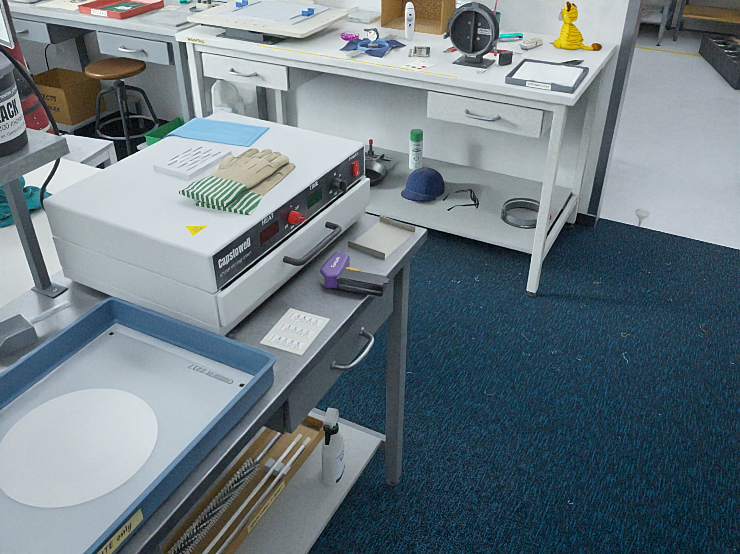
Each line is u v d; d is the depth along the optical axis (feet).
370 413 7.918
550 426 7.746
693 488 7.029
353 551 6.450
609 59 9.935
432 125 11.816
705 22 19.759
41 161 3.867
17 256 5.668
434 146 12.003
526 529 6.642
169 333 4.315
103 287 4.683
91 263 4.608
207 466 3.535
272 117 13.341
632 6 9.437
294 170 4.880
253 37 9.821
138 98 14.537
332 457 6.051
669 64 18.572
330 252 5.220
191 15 10.231
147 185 4.694
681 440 7.565
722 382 8.323
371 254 5.192
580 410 7.949
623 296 9.787
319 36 10.075
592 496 6.956
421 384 8.313
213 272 4.053
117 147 14.064
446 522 6.711
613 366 8.569
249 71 10.094
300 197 4.672
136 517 3.168
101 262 4.542
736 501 6.891
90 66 12.633
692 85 17.178
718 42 18.782
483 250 10.798
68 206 4.452
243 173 4.656
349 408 7.984
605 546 6.482
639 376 8.418
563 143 10.892
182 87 11.057
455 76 8.580
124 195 4.575
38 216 6.220
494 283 10.056
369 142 11.945
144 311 4.323
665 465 7.278
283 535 5.839
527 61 8.930
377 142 12.509
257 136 5.362
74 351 4.252
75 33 12.376
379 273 4.986
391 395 6.357
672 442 7.542
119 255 4.399
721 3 20.594
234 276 4.253
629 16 9.518
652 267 10.399
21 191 4.427
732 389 8.222
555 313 9.464
